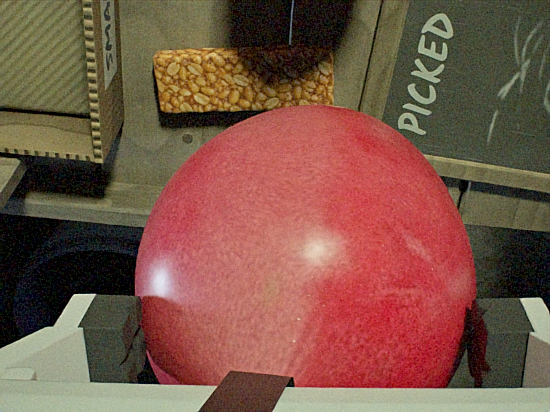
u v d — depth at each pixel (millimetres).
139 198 571
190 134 558
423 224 162
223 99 523
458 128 531
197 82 518
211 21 506
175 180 176
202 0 498
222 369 152
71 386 120
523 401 113
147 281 167
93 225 1276
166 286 161
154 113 550
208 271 154
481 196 571
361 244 152
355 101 533
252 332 149
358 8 494
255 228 153
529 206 573
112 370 158
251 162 163
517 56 496
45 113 543
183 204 165
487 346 151
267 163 161
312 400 115
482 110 522
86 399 115
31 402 115
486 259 1624
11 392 117
